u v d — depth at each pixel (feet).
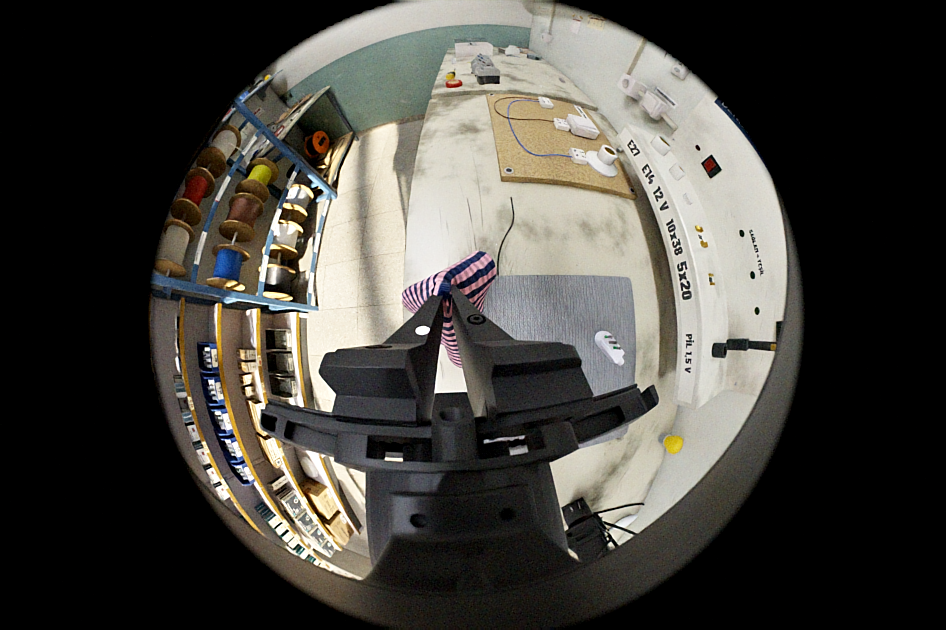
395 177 4.132
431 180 1.111
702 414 0.675
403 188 4.093
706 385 0.528
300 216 3.400
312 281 3.695
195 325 0.985
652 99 0.397
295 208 3.026
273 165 1.793
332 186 4.218
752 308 0.323
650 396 0.204
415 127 4.285
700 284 0.564
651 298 1.021
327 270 4.016
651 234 1.049
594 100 1.156
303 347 3.748
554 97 1.202
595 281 1.022
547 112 1.087
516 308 1.024
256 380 2.335
